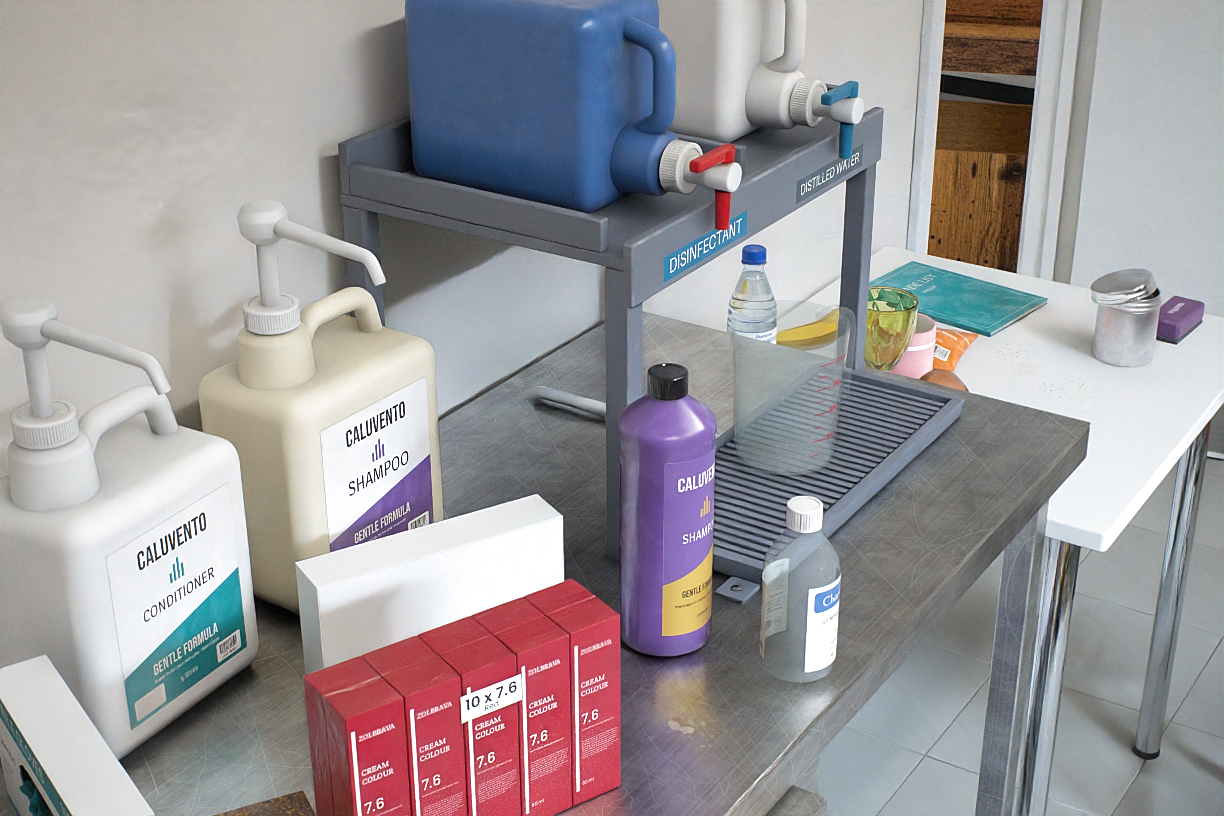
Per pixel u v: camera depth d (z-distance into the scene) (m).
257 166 1.636
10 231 1.415
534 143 1.626
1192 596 3.314
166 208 1.552
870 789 2.802
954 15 4.651
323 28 1.667
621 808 1.348
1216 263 3.638
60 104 1.427
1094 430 2.282
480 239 1.960
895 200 2.915
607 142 1.615
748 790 1.368
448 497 1.792
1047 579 2.168
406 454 1.613
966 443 1.896
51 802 1.211
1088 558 3.440
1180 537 2.690
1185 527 2.681
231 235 1.629
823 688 1.490
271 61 1.619
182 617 1.412
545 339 2.120
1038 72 3.730
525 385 2.030
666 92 1.596
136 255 1.536
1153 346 2.461
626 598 1.527
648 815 1.341
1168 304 2.573
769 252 2.569
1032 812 2.308
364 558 1.458
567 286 2.133
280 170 1.663
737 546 1.694
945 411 1.916
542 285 2.087
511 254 2.018
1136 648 3.158
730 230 1.674
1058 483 1.890
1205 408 2.339
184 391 1.625
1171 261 3.681
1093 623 3.232
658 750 1.414
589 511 1.765
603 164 1.618
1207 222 3.614
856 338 2.006
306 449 1.502
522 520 1.514
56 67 1.415
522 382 2.038
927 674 3.088
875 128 1.900
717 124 1.808
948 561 1.676
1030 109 4.709
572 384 2.033
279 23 1.616
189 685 1.438
